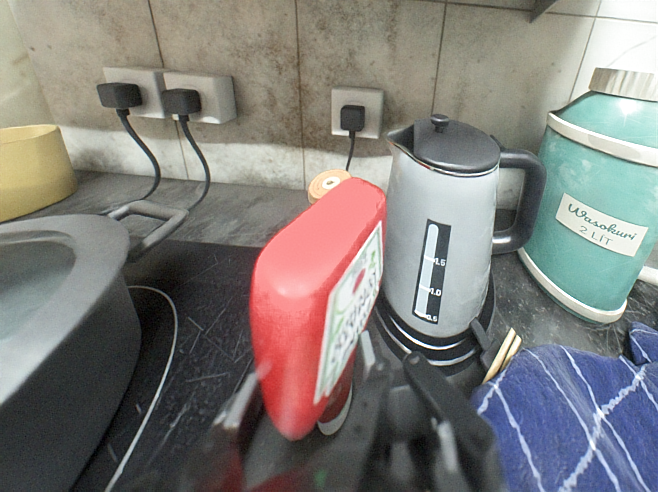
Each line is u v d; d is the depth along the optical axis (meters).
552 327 0.207
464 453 0.060
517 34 0.286
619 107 0.189
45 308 0.087
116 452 0.101
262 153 0.343
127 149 0.345
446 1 0.277
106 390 0.103
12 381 0.071
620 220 0.181
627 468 0.125
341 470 0.052
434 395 0.076
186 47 0.299
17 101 0.337
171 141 0.340
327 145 0.337
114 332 0.110
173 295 0.162
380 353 0.108
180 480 0.063
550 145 0.236
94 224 0.127
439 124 0.193
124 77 0.279
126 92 0.268
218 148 0.342
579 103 0.223
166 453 0.101
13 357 0.075
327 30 0.289
